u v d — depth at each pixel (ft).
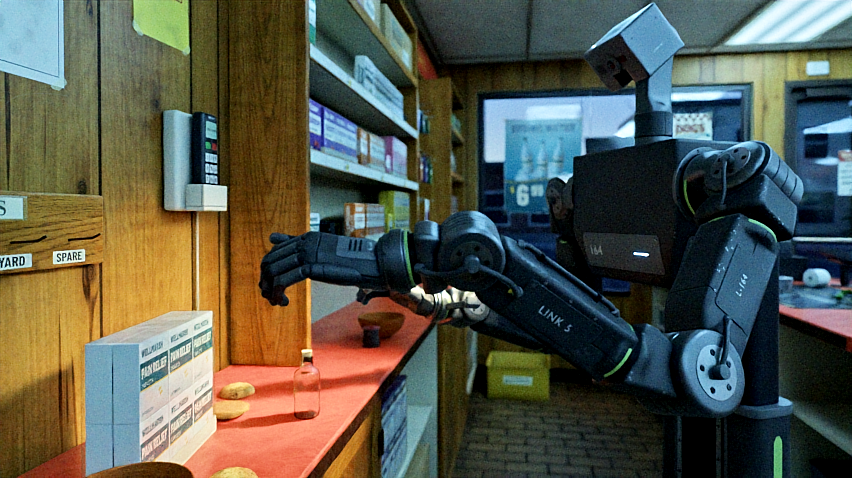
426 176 9.275
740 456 2.999
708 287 2.026
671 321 2.107
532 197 13.017
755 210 2.209
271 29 3.593
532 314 1.749
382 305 6.061
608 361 1.785
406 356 4.019
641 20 2.874
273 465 2.173
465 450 9.017
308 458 2.235
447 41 11.349
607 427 9.979
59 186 2.300
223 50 3.588
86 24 2.445
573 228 3.434
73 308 2.371
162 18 2.956
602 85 12.538
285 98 3.583
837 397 5.513
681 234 2.645
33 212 2.110
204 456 2.256
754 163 2.294
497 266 1.675
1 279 2.040
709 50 11.973
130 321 2.721
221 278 3.559
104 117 2.551
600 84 12.545
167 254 3.010
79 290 2.404
